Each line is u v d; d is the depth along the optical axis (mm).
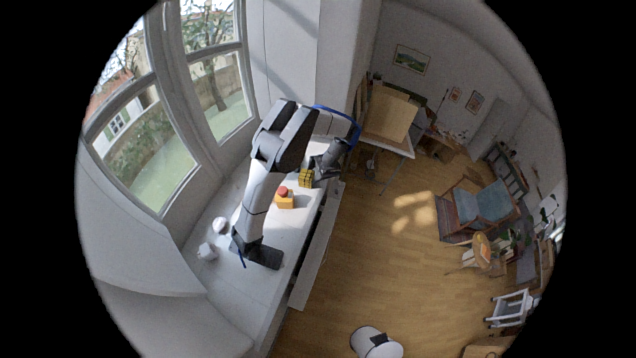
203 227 440
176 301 160
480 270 868
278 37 315
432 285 965
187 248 375
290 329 765
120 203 94
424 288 960
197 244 395
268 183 249
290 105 232
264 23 260
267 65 410
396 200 1575
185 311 158
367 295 971
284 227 482
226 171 572
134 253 78
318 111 214
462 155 2532
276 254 414
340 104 633
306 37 317
